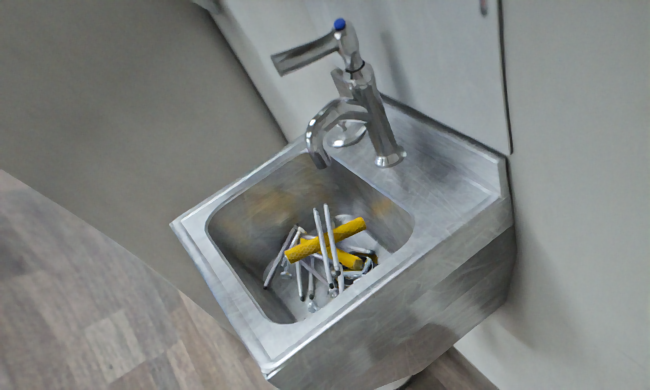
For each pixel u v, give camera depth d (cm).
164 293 199.0
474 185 50.5
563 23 29.9
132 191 112.2
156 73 104.2
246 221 65.4
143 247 120.5
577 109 33.0
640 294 42.6
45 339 197.8
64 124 102.9
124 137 106.6
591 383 67.4
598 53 29.0
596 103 31.3
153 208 116.2
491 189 48.8
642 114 29.0
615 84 29.3
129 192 112.0
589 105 31.9
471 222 47.8
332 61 62.2
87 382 180.3
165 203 117.0
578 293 52.1
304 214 70.4
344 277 65.6
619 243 39.9
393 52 47.5
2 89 99.4
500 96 38.1
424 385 141.8
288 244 67.7
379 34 47.8
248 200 63.7
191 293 137.1
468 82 40.4
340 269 61.3
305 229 72.1
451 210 49.4
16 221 243.7
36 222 242.5
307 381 47.7
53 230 238.2
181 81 106.3
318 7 56.3
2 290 217.6
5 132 101.6
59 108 101.9
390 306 48.2
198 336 179.0
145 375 175.3
